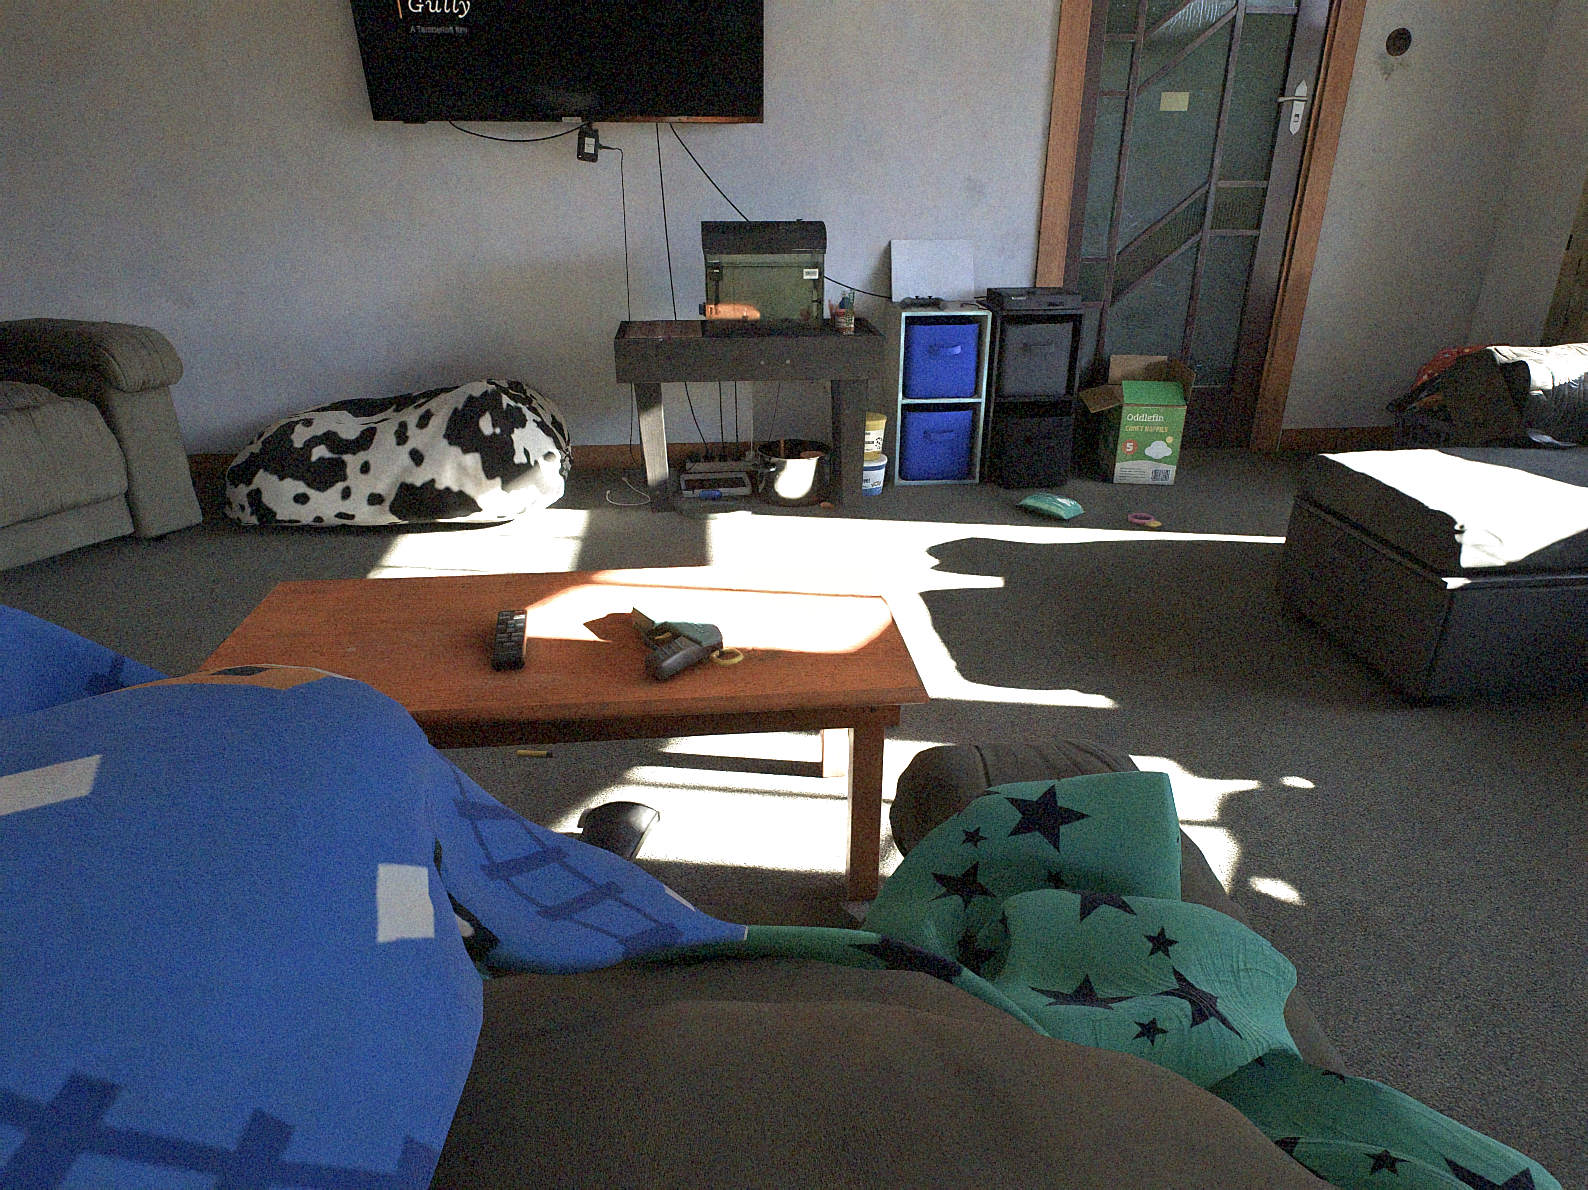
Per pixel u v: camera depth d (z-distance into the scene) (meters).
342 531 3.158
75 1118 0.103
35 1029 0.108
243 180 3.290
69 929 0.117
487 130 3.305
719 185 3.445
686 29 3.133
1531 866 1.692
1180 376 3.625
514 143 3.329
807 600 1.679
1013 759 0.854
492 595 1.693
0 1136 0.100
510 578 1.761
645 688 1.402
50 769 0.141
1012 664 2.354
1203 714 2.147
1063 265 3.673
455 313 3.524
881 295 3.650
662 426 3.217
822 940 0.357
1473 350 3.392
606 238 3.476
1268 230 3.713
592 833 1.647
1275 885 1.646
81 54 3.106
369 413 3.322
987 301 3.616
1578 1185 1.169
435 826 0.198
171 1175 0.104
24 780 0.137
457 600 1.674
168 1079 0.110
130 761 0.143
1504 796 1.877
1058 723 2.111
